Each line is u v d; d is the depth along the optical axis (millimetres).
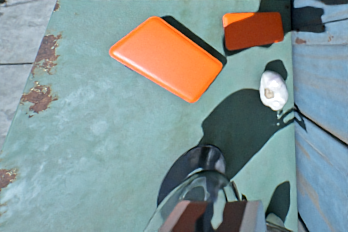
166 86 173
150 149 166
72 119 142
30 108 131
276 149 245
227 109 217
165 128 176
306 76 268
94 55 157
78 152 140
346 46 200
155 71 169
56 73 142
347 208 177
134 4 184
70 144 138
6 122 638
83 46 154
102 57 160
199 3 225
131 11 181
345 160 180
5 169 119
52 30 146
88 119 147
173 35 185
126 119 161
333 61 217
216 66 205
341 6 214
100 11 166
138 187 155
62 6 152
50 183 129
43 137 132
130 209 150
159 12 196
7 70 664
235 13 238
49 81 139
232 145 211
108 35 166
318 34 243
